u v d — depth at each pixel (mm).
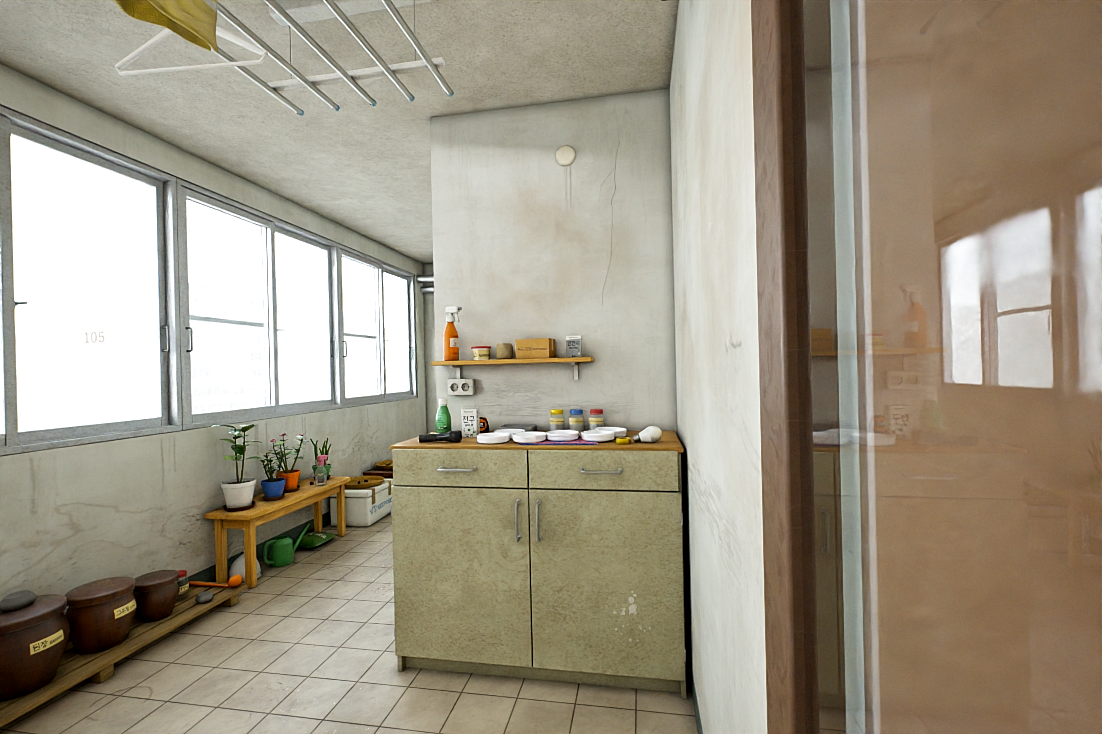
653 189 2136
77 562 2067
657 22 1713
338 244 3945
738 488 795
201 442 2663
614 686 1761
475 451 1798
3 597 1826
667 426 2131
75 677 1776
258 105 2181
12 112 1895
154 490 2400
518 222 2246
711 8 955
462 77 2008
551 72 1988
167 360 2549
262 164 2792
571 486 1734
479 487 1808
